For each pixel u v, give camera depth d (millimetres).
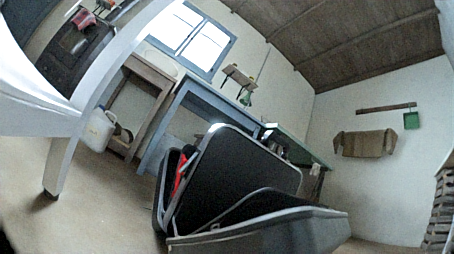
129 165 881
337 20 1518
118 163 769
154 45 1430
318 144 2237
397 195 882
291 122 2365
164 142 1061
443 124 590
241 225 164
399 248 439
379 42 1391
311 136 2437
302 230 135
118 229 256
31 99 71
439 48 634
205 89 1113
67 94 632
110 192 407
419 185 682
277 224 142
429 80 871
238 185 400
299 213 146
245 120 1257
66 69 601
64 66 591
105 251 156
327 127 2246
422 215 468
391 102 1413
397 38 1145
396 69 1434
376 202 1067
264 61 2209
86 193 292
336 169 1762
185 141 1547
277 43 2301
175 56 1588
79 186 291
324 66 2277
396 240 582
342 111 2128
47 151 267
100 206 291
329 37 1797
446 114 561
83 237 144
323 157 2040
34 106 79
